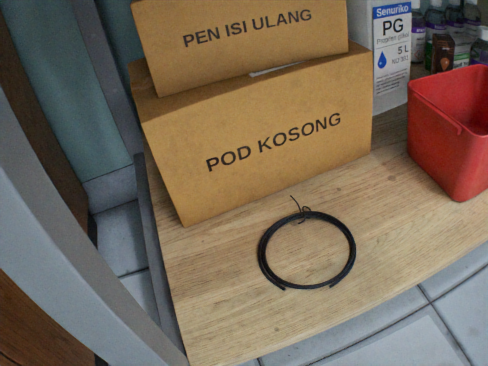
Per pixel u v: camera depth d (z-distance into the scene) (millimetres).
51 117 650
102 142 728
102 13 565
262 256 420
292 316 358
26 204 133
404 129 560
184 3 337
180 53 372
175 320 418
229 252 436
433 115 394
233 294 391
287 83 402
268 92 401
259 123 422
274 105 414
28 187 139
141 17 335
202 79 399
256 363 510
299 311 361
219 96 381
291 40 391
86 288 173
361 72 430
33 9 505
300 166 489
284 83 401
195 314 377
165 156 401
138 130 677
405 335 493
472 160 365
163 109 379
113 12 571
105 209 836
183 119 382
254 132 427
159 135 382
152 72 378
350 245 409
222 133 411
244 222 469
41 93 611
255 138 432
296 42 394
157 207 517
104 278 203
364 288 366
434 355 453
